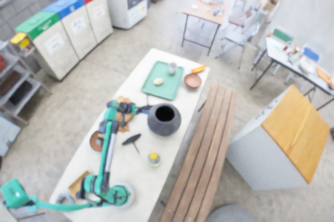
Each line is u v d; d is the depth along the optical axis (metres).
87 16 1.760
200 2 2.090
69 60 1.847
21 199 0.295
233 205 1.281
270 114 0.974
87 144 0.836
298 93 1.138
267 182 1.138
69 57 1.823
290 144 0.868
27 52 1.220
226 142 1.230
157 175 0.796
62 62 1.738
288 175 0.885
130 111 0.594
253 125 1.191
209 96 1.454
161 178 0.789
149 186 0.762
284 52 1.634
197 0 2.129
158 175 0.796
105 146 0.446
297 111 1.025
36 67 1.887
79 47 1.920
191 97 1.077
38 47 1.284
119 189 0.595
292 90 1.144
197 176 1.073
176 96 1.069
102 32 2.236
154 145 0.880
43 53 1.386
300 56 1.455
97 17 1.951
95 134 0.827
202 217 0.925
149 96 1.048
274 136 0.888
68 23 1.526
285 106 1.033
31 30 1.102
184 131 0.942
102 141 0.796
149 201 0.722
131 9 2.294
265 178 1.140
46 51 1.415
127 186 0.709
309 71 1.389
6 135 1.230
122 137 0.883
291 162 0.820
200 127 1.279
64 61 1.766
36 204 0.395
